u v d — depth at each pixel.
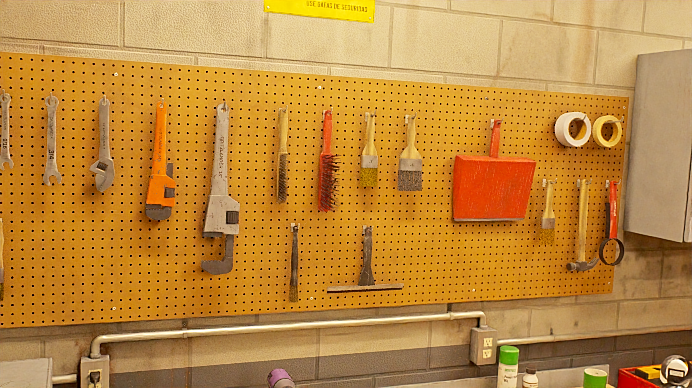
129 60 1.857
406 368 2.275
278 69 2.006
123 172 1.864
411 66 2.156
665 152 2.342
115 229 1.873
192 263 1.959
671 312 2.670
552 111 2.339
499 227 2.316
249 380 2.084
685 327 2.672
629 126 2.492
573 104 2.366
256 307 2.042
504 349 2.295
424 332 2.284
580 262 2.384
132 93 1.849
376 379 2.240
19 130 1.761
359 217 2.128
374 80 2.094
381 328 2.225
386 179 2.146
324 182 2.031
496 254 2.324
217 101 1.932
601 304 2.540
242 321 2.055
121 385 1.949
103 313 1.887
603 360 2.575
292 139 2.023
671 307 2.667
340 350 2.181
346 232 2.118
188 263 1.955
